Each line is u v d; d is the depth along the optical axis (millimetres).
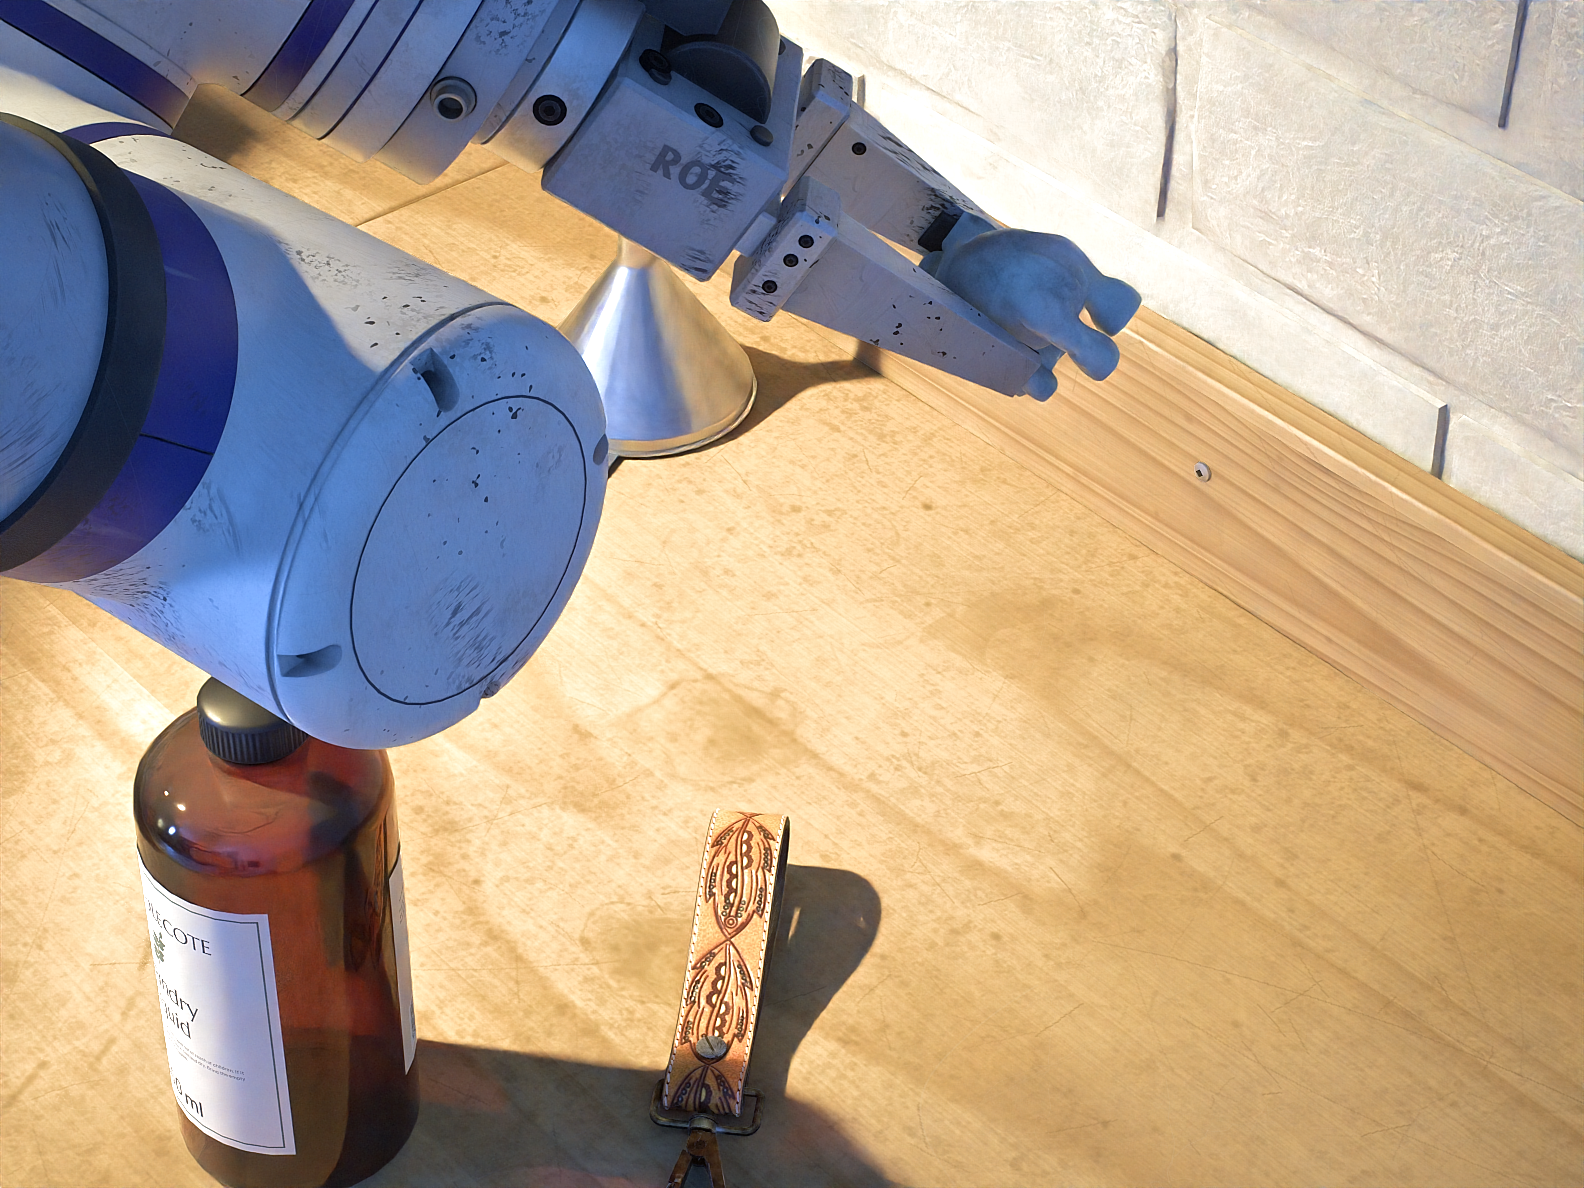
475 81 786
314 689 675
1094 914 1115
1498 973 1095
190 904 939
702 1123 1025
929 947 1102
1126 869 1132
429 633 694
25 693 1199
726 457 1318
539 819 1149
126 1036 1065
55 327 611
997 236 859
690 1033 1053
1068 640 1230
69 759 1171
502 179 1482
